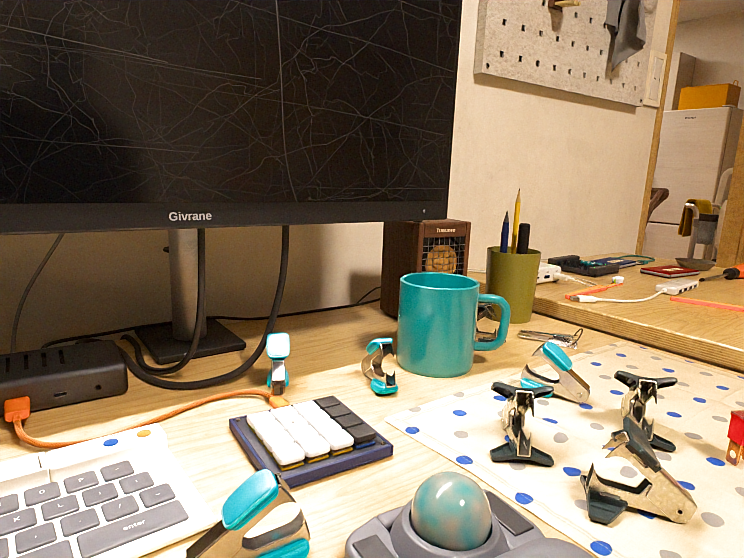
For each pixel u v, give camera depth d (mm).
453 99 508
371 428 352
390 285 673
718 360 564
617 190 1190
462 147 865
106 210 343
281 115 403
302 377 475
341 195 451
